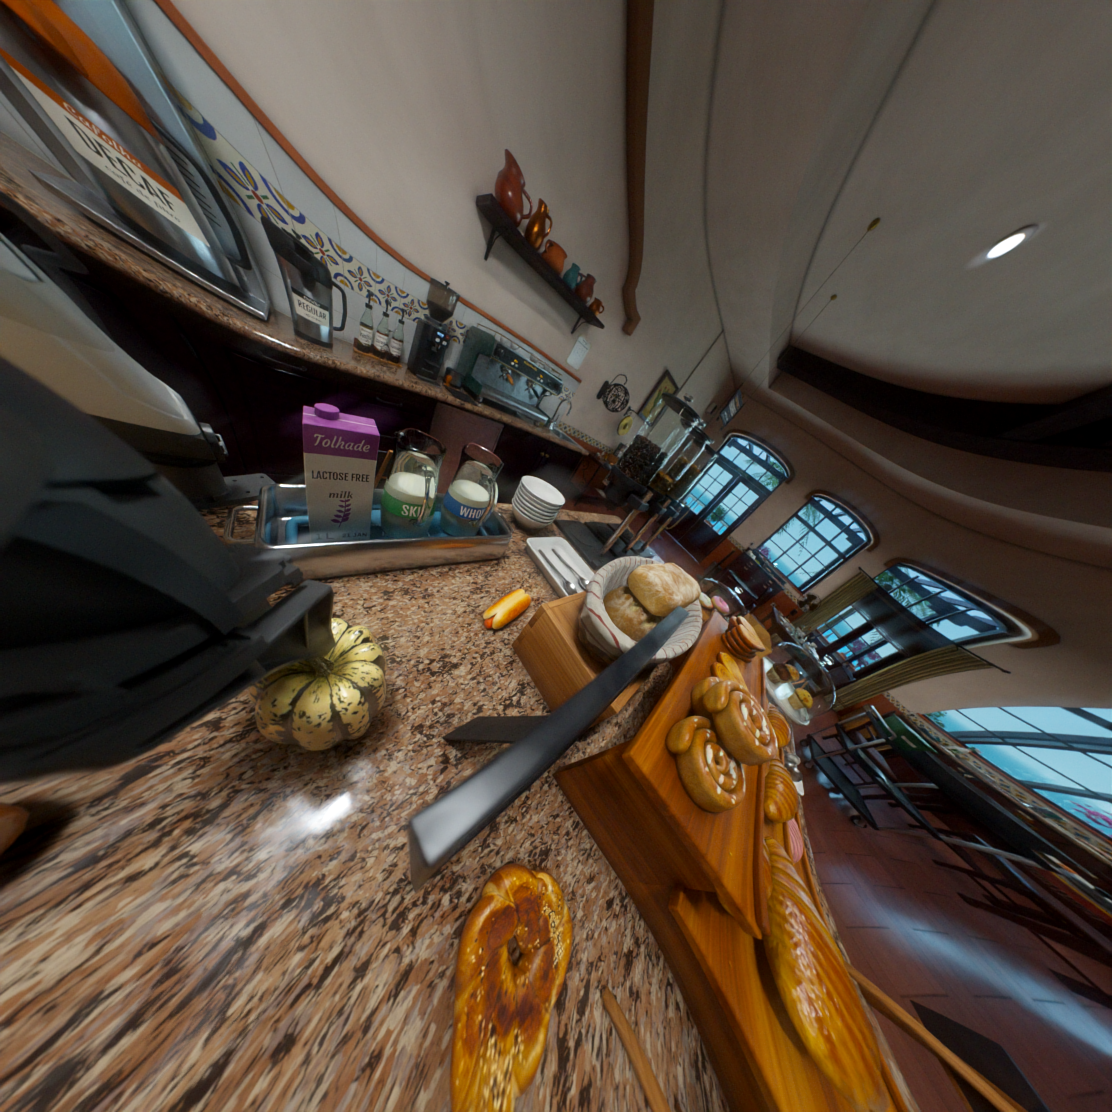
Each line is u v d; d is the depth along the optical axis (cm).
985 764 317.5
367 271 114.2
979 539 293.7
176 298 70.6
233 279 84.3
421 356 141.0
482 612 46.8
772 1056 16.7
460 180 111.0
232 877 15.3
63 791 15.4
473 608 46.3
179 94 83.3
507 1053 15.1
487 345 153.4
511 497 259.5
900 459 284.8
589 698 9.7
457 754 28.8
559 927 19.3
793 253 184.1
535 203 129.9
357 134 94.7
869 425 299.8
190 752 17.4
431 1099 14.8
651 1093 16.5
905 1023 28.2
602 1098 17.5
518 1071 15.1
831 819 185.5
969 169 150.4
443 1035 15.6
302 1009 14.3
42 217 62.9
